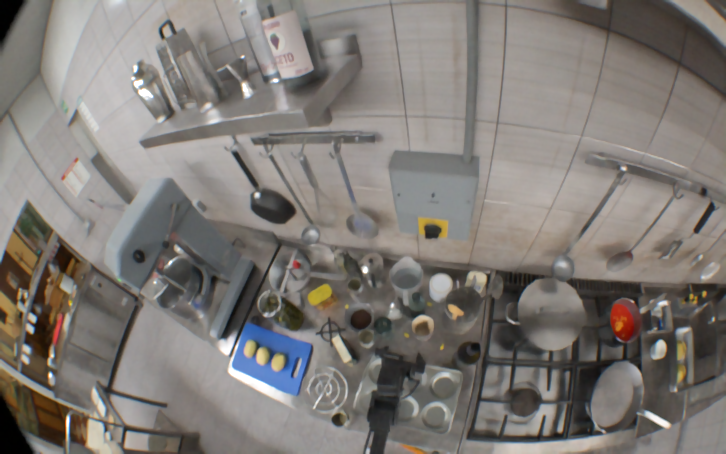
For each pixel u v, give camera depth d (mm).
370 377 837
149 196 697
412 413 741
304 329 995
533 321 700
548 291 746
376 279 1009
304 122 340
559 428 603
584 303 884
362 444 1301
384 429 499
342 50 449
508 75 412
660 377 509
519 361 766
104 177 1659
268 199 915
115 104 721
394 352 895
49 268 996
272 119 348
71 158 1203
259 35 350
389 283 1074
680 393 394
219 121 373
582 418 594
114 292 1770
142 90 406
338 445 1306
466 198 611
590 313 849
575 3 247
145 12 366
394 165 613
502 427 626
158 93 447
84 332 1274
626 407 492
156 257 715
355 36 426
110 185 1759
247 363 901
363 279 1103
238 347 948
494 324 932
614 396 545
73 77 565
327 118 592
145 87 406
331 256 1199
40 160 795
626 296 783
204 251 971
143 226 656
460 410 720
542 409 675
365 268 964
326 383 847
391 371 609
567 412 595
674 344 535
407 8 362
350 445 1302
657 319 672
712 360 353
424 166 595
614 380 584
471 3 306
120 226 636
